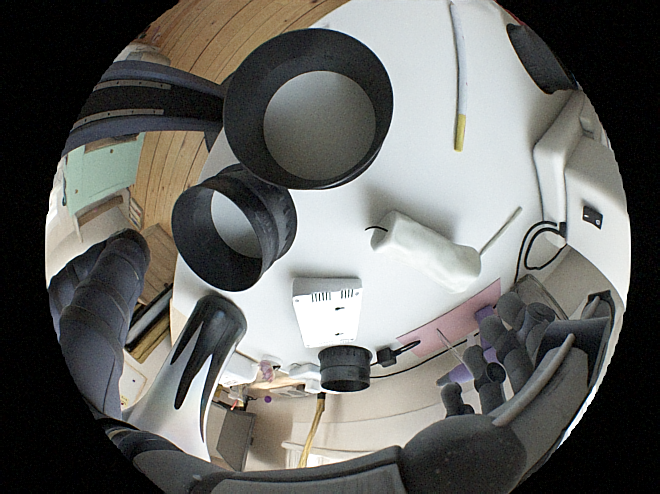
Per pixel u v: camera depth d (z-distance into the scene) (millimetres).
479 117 103
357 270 202
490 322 63
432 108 108
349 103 112
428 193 151
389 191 152
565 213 90
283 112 116
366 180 148
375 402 397
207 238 160
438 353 332
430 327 264
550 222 117
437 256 135
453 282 142
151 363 643
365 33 73
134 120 116
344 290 189
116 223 807
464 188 144
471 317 255
